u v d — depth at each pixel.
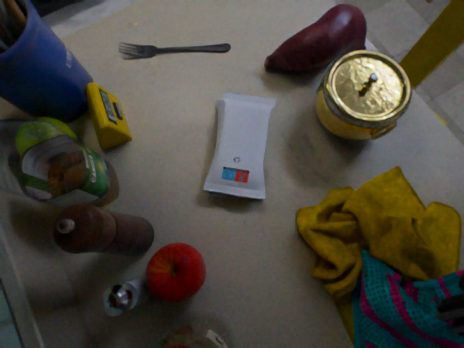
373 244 0.376
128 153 0.458
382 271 0.357
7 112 0.486
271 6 0.532
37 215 0.421
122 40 0.520
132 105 0.482
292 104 0.474
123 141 0.456
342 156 0.446
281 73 0.491
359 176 0.437
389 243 0.370
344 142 0.453
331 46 0.426
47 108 0.424
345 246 0.379
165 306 0.393
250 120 0.433
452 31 0.837
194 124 0.469
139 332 0.385
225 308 0.391
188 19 0.529
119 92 0.490
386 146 0.449
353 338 0.374
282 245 0.412
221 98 0.481
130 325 0.388
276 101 0.476
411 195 0.419
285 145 0.454
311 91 0.480
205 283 0.400
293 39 0.441
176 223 0.425
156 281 0.339
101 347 0.382
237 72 0.494
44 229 0.419
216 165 0.419
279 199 0.430
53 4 0.539
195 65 0.500
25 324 0.310
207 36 0.517
